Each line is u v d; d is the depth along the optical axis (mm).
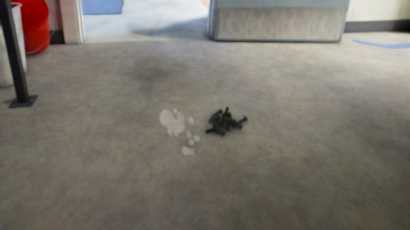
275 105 1196
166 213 716
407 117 1156
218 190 784
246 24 1888
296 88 1340
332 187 810
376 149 967
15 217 721
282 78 1435
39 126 1034
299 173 849
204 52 1744
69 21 1780
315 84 1383
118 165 863
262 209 734
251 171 851
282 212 729
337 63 1630
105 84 1337
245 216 714
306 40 1942
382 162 917
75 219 703
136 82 1360
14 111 1121
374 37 2099
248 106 1184
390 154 954
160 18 2490
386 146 986
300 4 1852
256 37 1923
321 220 721
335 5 1861
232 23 1883
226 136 1000
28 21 1456
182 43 1890
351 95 1291
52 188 784
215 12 1883
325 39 1942
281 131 1034
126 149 929
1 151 919
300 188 799
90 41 1892
